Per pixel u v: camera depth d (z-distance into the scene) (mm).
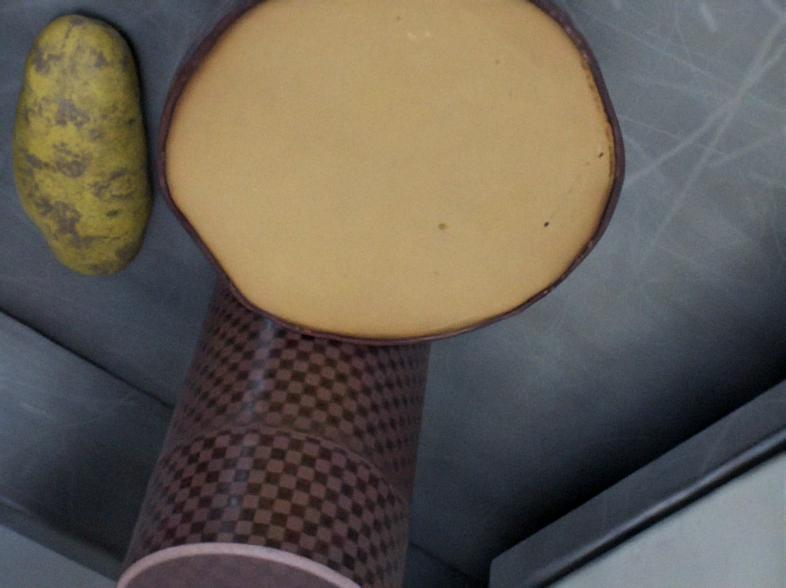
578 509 493
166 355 494
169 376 503
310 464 339
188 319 479
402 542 356
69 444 472
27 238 459
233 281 356
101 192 395
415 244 349
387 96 316
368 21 301
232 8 299
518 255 354
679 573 422
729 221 414
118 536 463
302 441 343
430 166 331
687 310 444
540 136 326
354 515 336
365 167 330
